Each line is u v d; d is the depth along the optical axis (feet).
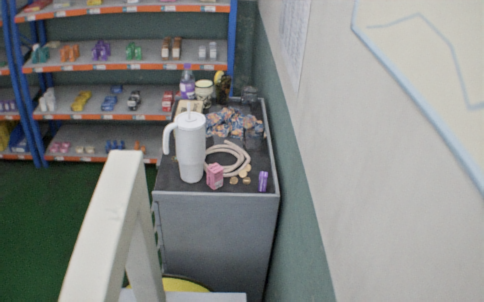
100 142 9.141
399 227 1.409
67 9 6.446
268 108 5.640
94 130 9.568
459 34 0.971
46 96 7.968
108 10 6.542
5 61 7.169
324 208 2.515
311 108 2.959
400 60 1.400
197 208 4.039
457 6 0.957
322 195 2.578
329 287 2.289
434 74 1.144
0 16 6.429
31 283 6.063
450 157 1.070
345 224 2.071
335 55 2.319
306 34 3.115
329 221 2.385
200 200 3.966
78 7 6.450
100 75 8.976
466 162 0.966
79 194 8.200
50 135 10.016
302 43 3.254
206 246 4.448
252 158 4.571
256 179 4.255
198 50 7.880
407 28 1.321
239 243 4.430
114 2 6.652
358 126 1.918
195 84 5.293
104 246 1.801
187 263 4.657
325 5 2.521
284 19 4.218
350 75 2.041
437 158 1.150
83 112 7.940
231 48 7.176
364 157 1.826
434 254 1.125
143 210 2.543
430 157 1.197
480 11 0.837
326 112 2.529
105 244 1.813
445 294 1.019
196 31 8.421
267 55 5.882
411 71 1.311
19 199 7.850
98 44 7.327
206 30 8.417
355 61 1.956
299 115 3.412
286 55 4.076
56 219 7.496
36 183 8.363
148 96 8.648
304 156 3.175
